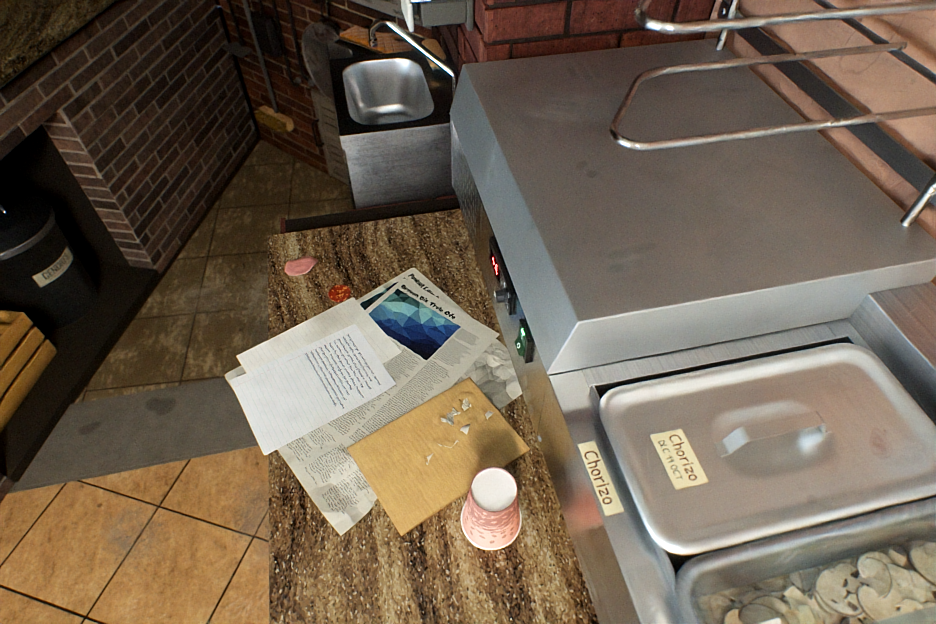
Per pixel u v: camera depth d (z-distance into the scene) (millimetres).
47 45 1590
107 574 1539
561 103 837
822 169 739
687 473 550
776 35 856
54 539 1597
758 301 618
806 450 571
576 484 598
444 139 1154
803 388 613
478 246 920
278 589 694
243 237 2385
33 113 1614
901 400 597
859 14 446
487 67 903
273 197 2552
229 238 2380
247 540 1599
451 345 930
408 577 704
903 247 647
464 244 1084
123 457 1752
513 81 876
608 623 569
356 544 729
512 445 814
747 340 670
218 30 2434
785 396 606
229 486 1699
